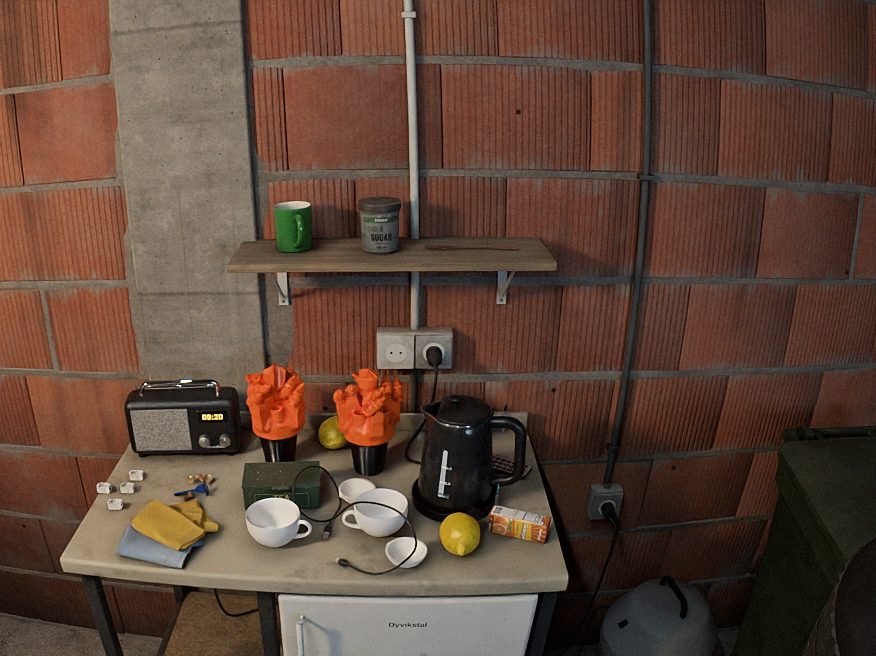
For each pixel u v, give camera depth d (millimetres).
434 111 1475
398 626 1251
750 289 1500
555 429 1701
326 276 1642
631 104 1402
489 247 1455
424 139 1500
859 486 1155
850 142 1323
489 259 1392
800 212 1410
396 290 1633
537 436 1714
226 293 1665
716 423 1635
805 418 1592
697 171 1426
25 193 1665
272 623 1323
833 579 1049
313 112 1513
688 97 1372
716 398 1611
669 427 1657
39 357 1826
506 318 1619
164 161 1573
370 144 1521
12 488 2008
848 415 1569
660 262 1515
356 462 1530
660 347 1587
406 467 1555
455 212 1548
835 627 720
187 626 1851
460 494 1335
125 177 1598
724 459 1670
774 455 1643
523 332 1625
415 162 1499
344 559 1274
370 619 1253
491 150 1487
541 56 1398
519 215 1529
